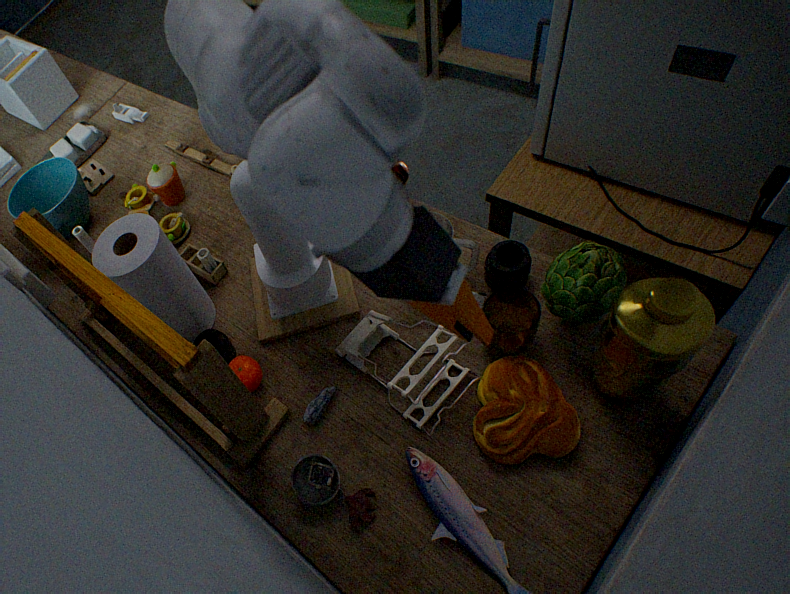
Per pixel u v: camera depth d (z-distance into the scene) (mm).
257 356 925
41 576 117
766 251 1016
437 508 697
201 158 1210
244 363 867
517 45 2076
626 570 508
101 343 1054
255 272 997
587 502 670
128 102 1434
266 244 804
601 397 722
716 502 375
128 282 804
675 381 703
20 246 1284
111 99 1468
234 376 706
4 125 1587
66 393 363
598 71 1012
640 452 677
